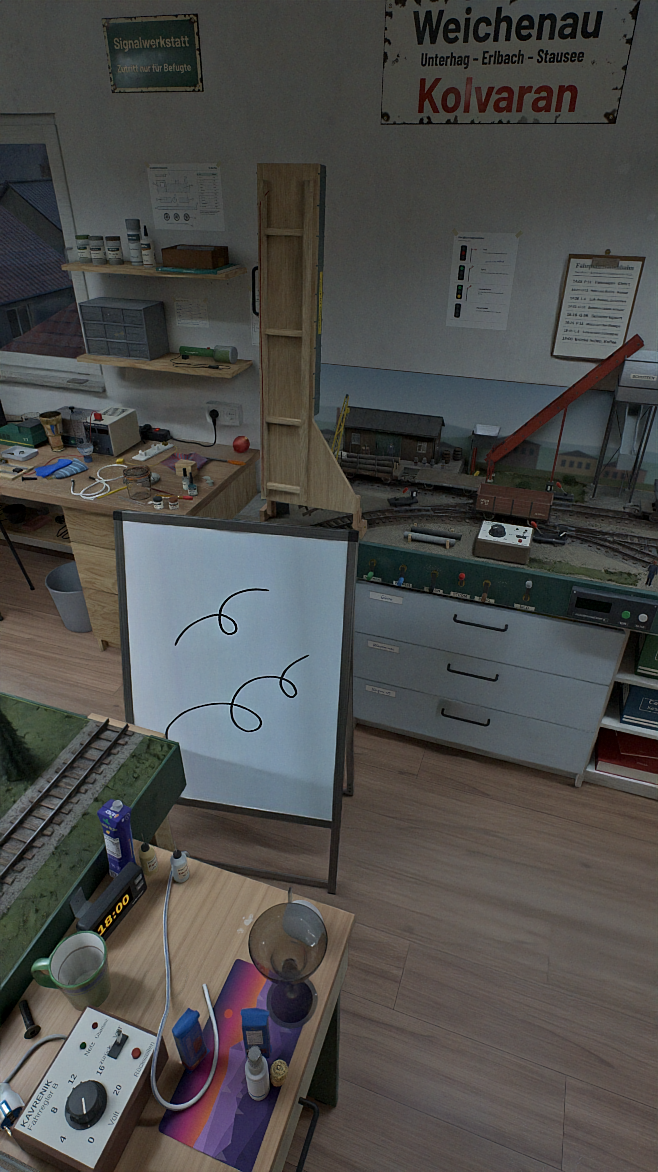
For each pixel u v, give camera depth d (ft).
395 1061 5.372
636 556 6.585
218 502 8.624
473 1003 5.736
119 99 7.599
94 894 3.796
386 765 7.947
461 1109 5.104
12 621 10.371
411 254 7.411
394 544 6.815
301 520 7.255
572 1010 5.689
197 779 6.437
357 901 6.513
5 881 3.659
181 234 8.175
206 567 5.710
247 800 6.408
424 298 7.607
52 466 8.723
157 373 9.326
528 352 7.532
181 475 8.450
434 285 7.498
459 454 8.205
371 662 7.668
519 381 7.730
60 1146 2.666
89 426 8.976
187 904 3.745
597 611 6.240
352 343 8.163
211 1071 3.046
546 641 6.715
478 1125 5.020
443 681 7.450
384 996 5.784
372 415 8.226
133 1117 2.834
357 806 7.452
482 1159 4.851
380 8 6.369
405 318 7.794
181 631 5.952
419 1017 5.644
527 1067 5.336
